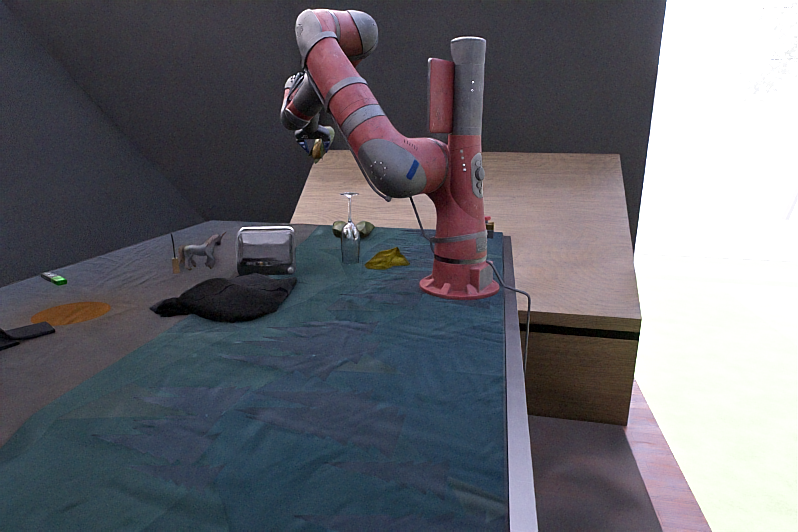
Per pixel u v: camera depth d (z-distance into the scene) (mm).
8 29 3145
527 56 2728
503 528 539
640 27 2585
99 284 1364
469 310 1181
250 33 3007
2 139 2522
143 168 3250
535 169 2763
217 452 662
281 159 3166
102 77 3278
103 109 3335
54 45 3292
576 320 2198
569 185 2659
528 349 2277
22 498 579
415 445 679
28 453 659
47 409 761
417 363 915
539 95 2765
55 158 2714
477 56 1170
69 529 535
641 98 2666
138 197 3021
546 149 2827
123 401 784
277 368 893
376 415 749
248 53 3040
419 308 1193
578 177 2686
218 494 587
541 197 2632
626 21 2591
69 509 563
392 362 918
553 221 2524
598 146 2768
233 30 3024
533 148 2840
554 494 1847
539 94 2763
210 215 3369
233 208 3321
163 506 568
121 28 3167
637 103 2676
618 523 1712
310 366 901
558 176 2709
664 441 2162
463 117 1202
